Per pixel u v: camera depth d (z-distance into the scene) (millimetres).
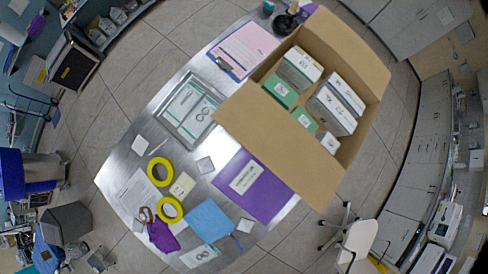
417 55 1404
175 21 1742
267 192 605
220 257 579
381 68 466
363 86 503
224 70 685
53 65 993
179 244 586
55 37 1028
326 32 500
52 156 1224
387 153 1514
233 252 583
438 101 1033
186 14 1756
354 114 558
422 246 484
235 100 453
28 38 577
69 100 1619
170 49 1681
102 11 1484
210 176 630
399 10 998
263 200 600
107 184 618
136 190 618
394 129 1557
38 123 1388
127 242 1377
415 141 1354
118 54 1692
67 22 802
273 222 603
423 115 1347
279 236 1413
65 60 1074
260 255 1382
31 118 1196
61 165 1320
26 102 990
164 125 651
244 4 1776
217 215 604
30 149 1315
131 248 1367
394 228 952
